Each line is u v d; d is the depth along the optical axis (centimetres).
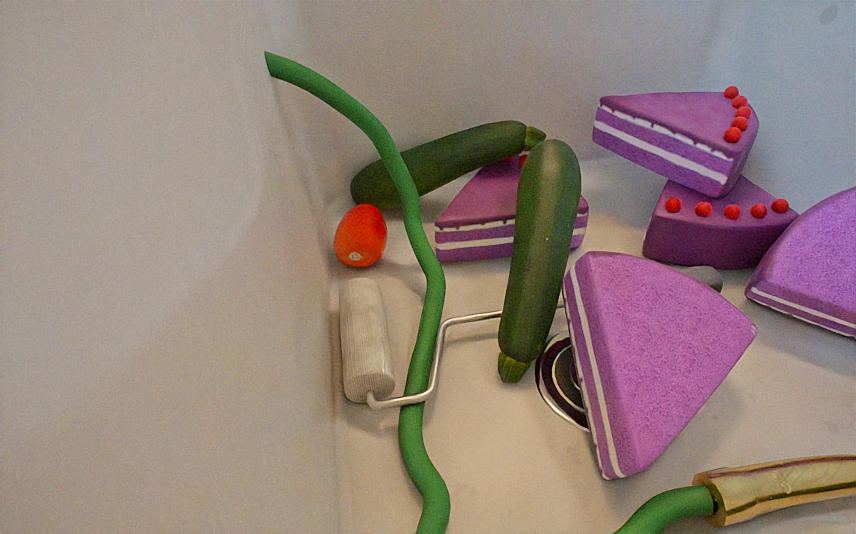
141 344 11.8
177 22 18.7
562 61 49.8
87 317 9.9
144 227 13.1
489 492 30.4
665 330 30.9
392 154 41.4
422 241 42.0
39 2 10.7
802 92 44.6
